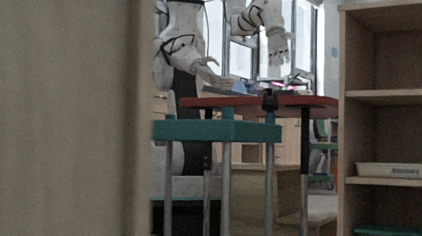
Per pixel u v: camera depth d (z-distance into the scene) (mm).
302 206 1975
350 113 1897
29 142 336
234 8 2643
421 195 2085
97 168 389
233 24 2549
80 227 374
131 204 412
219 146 4164
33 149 339
